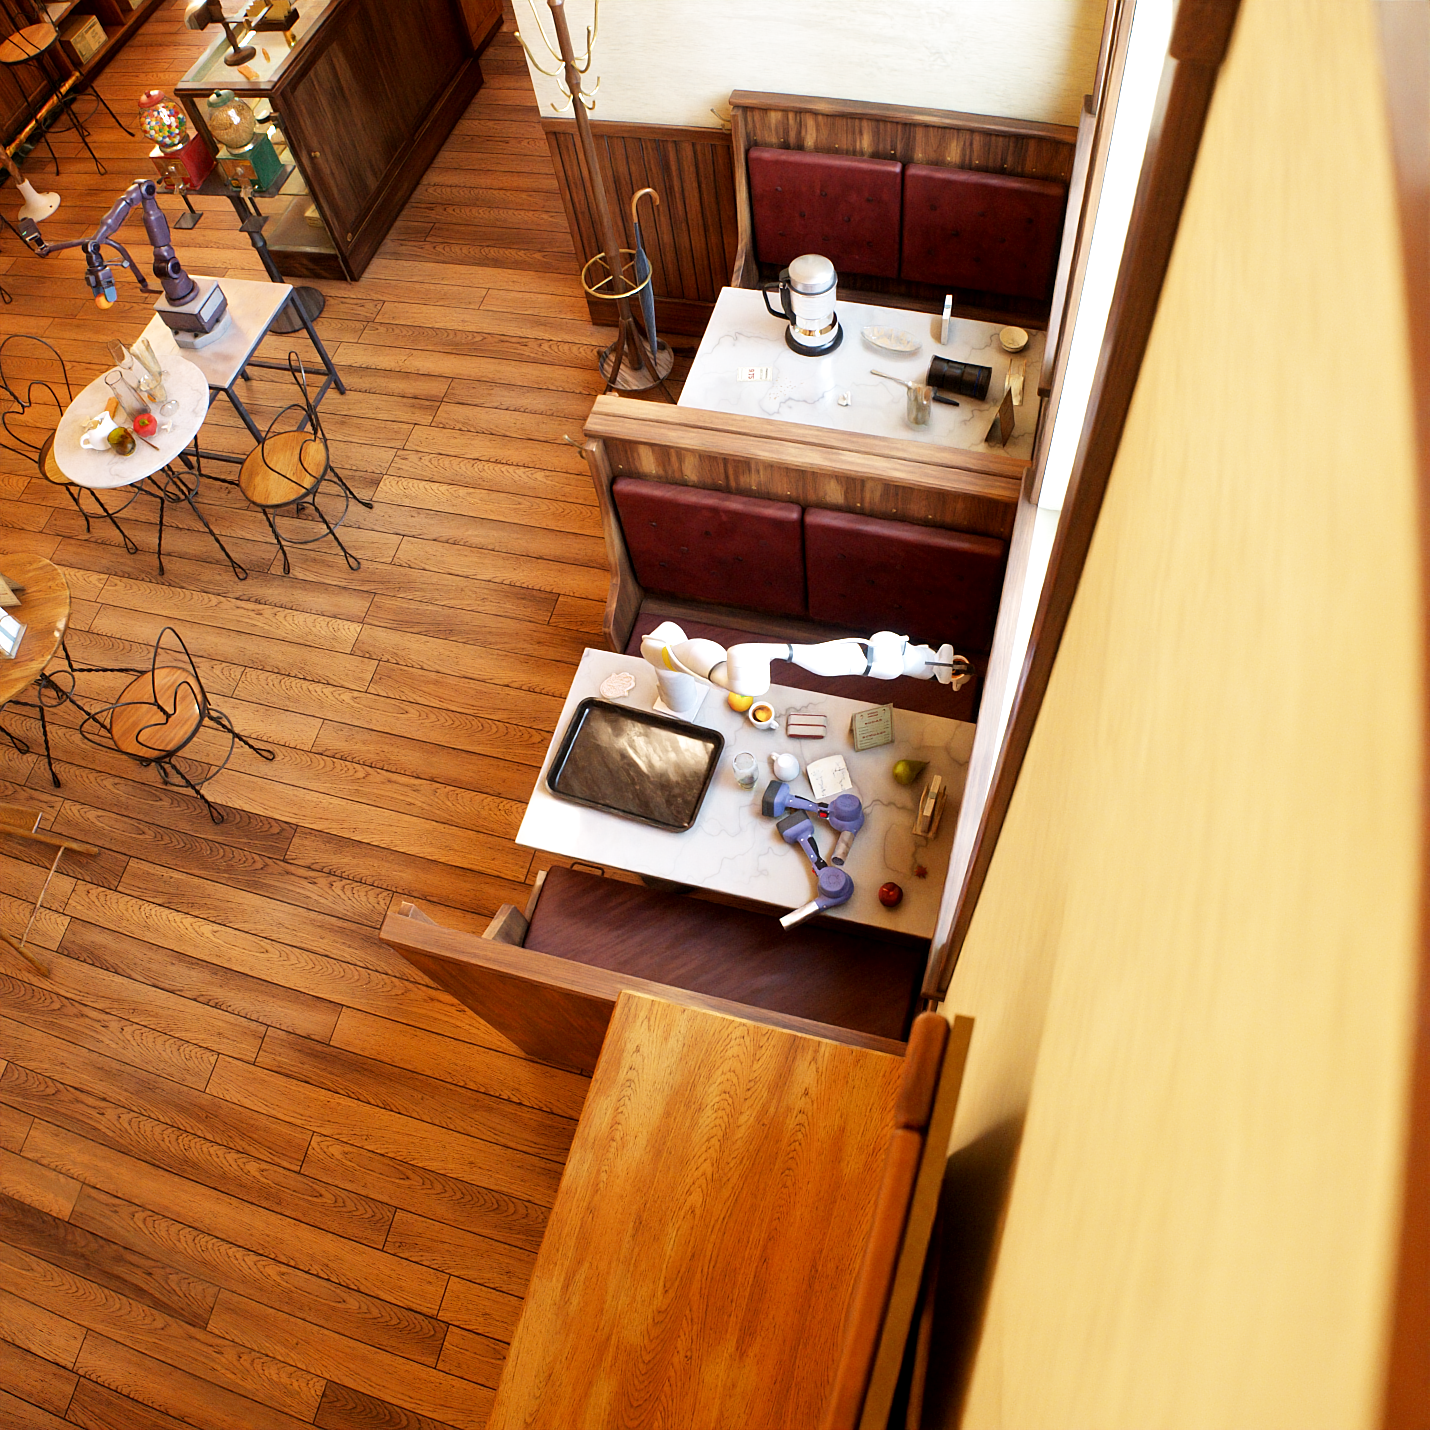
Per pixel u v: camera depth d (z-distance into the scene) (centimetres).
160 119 420.4
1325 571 21.8
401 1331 320.8
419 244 528.0
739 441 295.1
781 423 296.5
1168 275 59.8
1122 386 69.7
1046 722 95.7
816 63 351.5
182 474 477.9
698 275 450.8
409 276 518.3
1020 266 387.0
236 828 399.7
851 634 360.1
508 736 405.6
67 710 429.7
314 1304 326.0
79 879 396.5
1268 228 32.9
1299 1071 17.5
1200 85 50.5
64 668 438.8
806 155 372.9
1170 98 51.8
